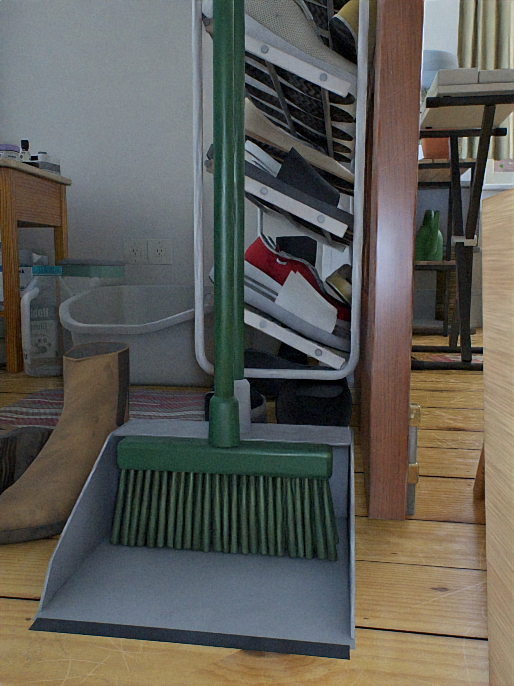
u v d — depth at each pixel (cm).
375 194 60.6
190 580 52.2
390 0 57.5
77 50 196.1
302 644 43.9
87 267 174.3
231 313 56.1
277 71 88.5
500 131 193.1
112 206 200.2
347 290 113.8
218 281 55.5
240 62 58.9
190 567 54.5
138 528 58.4
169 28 191.1
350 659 42.5
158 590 50.6
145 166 197.1
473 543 60.7
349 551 54.9
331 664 41.9
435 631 45.8
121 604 48.6
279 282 116.1
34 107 200.3
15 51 199.1
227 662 42.1
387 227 59.8
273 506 56.6
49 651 43.3
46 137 200.8
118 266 189.6
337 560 56.0
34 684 39.9
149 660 42.3
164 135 195.1
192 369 140.0
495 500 27.3
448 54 265.7
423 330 266.3
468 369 166.2
